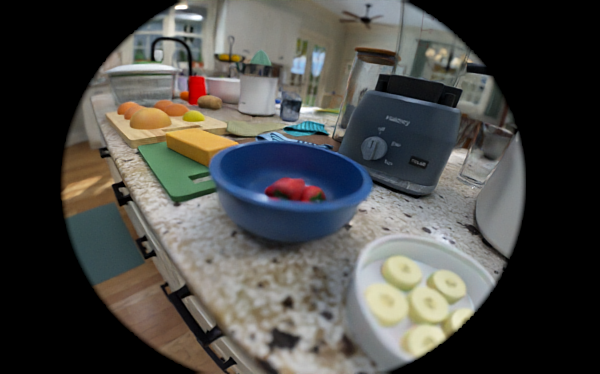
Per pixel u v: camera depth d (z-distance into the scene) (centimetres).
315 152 26.4
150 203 22.3
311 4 396.2
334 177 25.7
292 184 20.9
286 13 346.7
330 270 17.5
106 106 69.2
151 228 19.9
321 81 584.5
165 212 21.4
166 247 17.5
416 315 12.8
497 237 20.5
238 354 26.8
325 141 54.0
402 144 29.1
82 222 118.7
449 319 12.2
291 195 20.6
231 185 15.0
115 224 124.7
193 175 28.0
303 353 11.2
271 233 15.7
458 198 34.0
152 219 20.1
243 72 65.4
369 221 24.8
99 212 131.4
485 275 14.2
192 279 15.0
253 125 59.2
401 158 29.8
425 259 18.4
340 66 592.4
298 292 15.3
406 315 13.7
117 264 98.7
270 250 18.8
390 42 477.3
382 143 30.0
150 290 91.1
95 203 140.1
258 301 14.2
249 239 19.7
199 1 257.2
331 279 16.7
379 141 30.2
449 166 50.9
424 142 27.3
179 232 19.1
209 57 324.6
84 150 220.4
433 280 15.5
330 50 534.1
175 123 47.1
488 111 385.3
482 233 23.3
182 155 33.3
